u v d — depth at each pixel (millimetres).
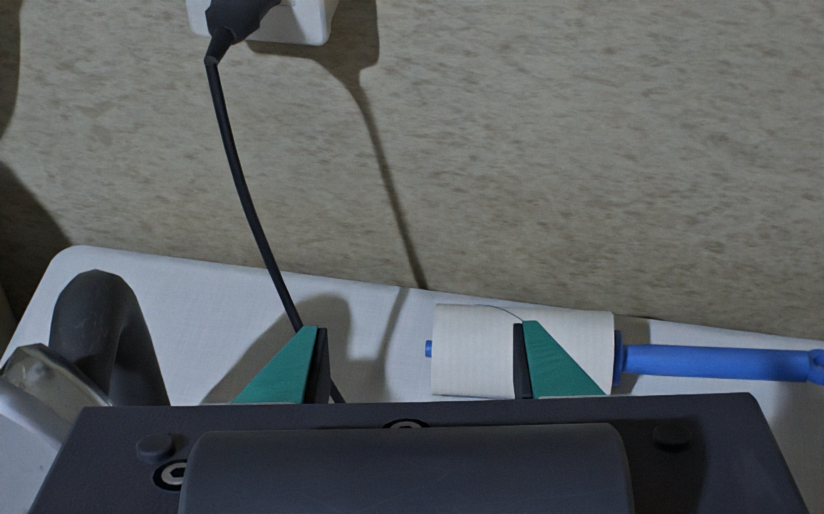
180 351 705
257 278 744
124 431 184
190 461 148
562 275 729
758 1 554
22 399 399
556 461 145
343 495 142
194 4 573
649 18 575
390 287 739
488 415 184
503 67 617
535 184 675
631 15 576
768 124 608
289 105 668
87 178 752
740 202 654
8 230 811
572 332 639
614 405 185
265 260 581
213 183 731
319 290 735
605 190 668
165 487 169
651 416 181
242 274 748
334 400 627
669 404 184
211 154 711
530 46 603
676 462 169
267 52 641
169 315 724
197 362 699
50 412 408
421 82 636
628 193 666
